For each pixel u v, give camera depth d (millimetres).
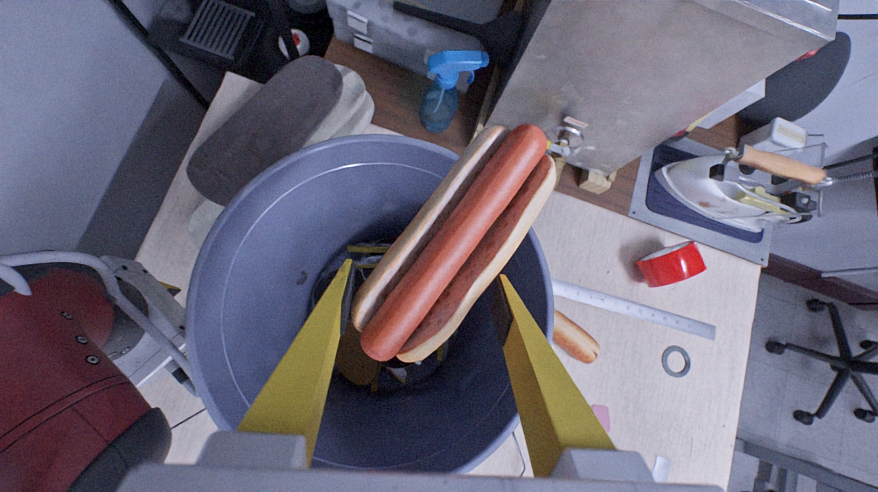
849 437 1688
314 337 135
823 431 1677
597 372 694
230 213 326
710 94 465
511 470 648
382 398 580
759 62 405
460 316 176
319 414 128
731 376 725
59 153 814
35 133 753
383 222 584
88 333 286
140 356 385
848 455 1673
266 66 887
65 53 758
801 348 1621
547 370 137
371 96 735
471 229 173
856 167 990
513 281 412
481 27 651
